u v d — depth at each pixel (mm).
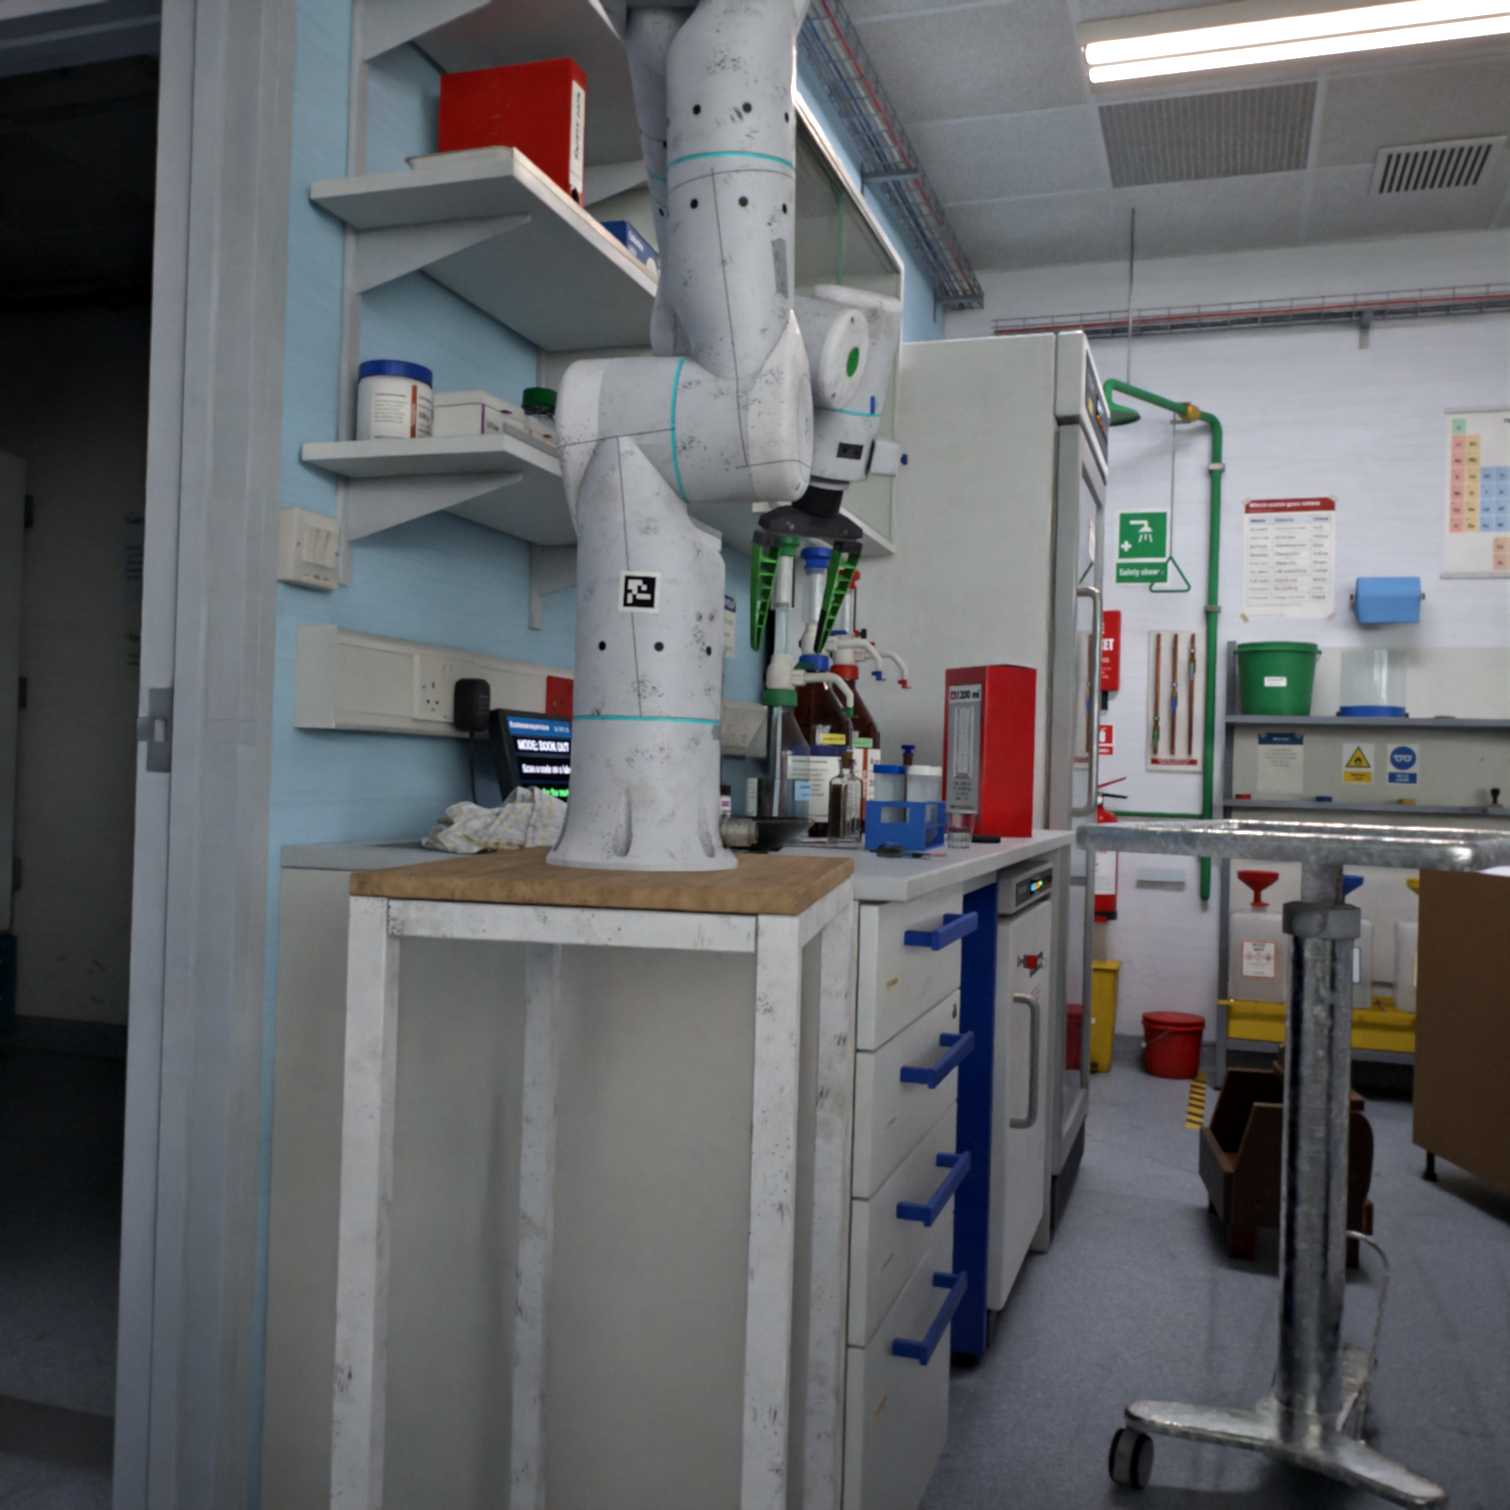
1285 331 4999
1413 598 4706
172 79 1632
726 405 1130
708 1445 1496
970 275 5035
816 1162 1367
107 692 4773
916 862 1710
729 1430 1489
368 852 1637
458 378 2033
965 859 1808
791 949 958
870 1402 1474
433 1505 1597
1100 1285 2852
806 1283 1465
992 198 4659
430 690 1862
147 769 1625
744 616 3257
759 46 1106
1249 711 4798
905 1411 1645
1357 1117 2971
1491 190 4484
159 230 1634
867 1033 1450
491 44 1879
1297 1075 2075
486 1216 1582
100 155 3818
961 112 4064
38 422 4884
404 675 1819
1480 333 4804
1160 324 5132
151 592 1629
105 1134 3766
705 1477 1496
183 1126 1587
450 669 1906
